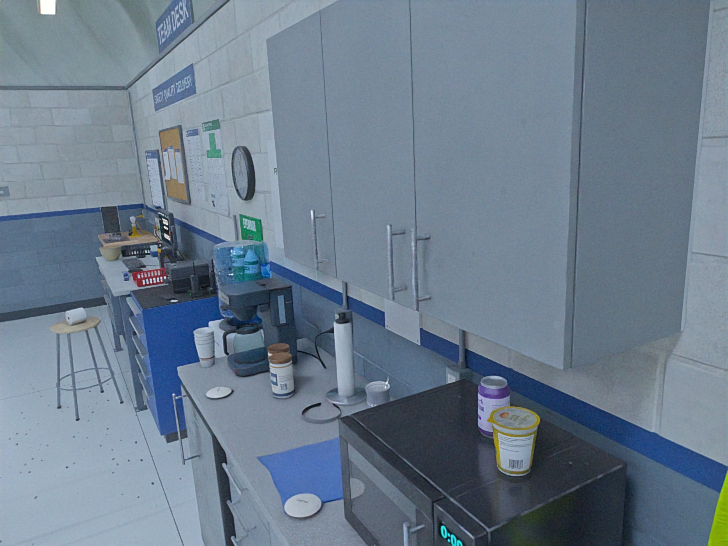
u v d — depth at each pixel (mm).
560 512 992
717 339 973
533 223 877
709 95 921
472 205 998
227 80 3173
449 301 1105
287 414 1949
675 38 858
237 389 2174
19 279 6482
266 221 2971
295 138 1647
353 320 2234
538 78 822
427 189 1109
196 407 2185
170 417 3546
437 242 1108
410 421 1269
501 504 967
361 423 1273
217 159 3613
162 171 5438
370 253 1357
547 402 1359
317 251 1556
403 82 1123
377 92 1214
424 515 1019
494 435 1050
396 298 1283
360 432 1236
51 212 6518
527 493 993
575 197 814
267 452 1712
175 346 3478
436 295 1141
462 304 1069
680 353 1037
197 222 4439
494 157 929
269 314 2306
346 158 1388
